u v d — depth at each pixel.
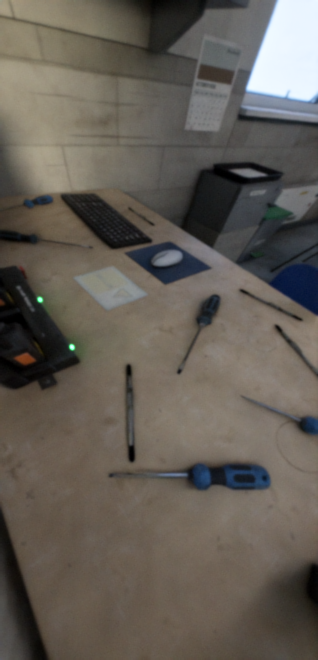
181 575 0.241
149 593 0.230
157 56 0.740
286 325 0.522
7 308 0.405
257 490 0.300
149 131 0.923
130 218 0.797
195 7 0.562
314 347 0.486
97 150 0.885
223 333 0.482
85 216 0.730
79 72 0.682
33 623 0.234
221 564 0.250
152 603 0.226
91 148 0.868
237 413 0.368
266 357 0.452
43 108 0.708
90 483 0.284
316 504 0.298
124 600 0.225
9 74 0.618
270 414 0.373
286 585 0.245
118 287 0.538
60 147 0.816
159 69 0.771
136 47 0.698
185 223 1.510
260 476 0.289
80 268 0.573
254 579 0.245
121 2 0.611
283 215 1.535
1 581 0.230
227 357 0.441
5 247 0.595
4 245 0.600
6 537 0.272
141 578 0.236
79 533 0.253
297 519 0.285
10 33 0.564
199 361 0.427
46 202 0.782
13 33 0.566
